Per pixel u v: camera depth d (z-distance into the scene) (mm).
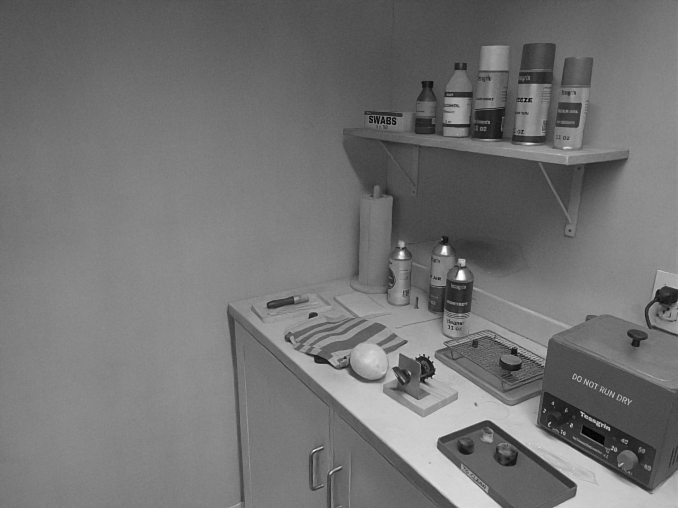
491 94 1136
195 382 1520
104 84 1193
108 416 1404
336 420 1063
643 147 1017
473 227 1422
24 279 1208
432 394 1015
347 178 1621
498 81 1127
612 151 1007
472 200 1410
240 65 1350
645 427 780
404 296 1465
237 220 1458
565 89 993
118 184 1265
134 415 1444
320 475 1169
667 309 1024
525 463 853
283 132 1464
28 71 1109
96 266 1287
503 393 1047
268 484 1475
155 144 1287
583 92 982
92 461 1413
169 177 1326
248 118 1398
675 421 770
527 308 1313
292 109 1461
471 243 1438
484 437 901
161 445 1513
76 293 1278
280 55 1401
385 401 1024
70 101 1165
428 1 1429
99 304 1315
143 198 1305
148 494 1532
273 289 1581
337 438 1072
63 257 1241
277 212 1520
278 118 1445
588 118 1101
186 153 1334
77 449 1382
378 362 1064
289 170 1505
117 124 1229
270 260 1549
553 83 1156
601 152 989
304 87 1463
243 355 1471
